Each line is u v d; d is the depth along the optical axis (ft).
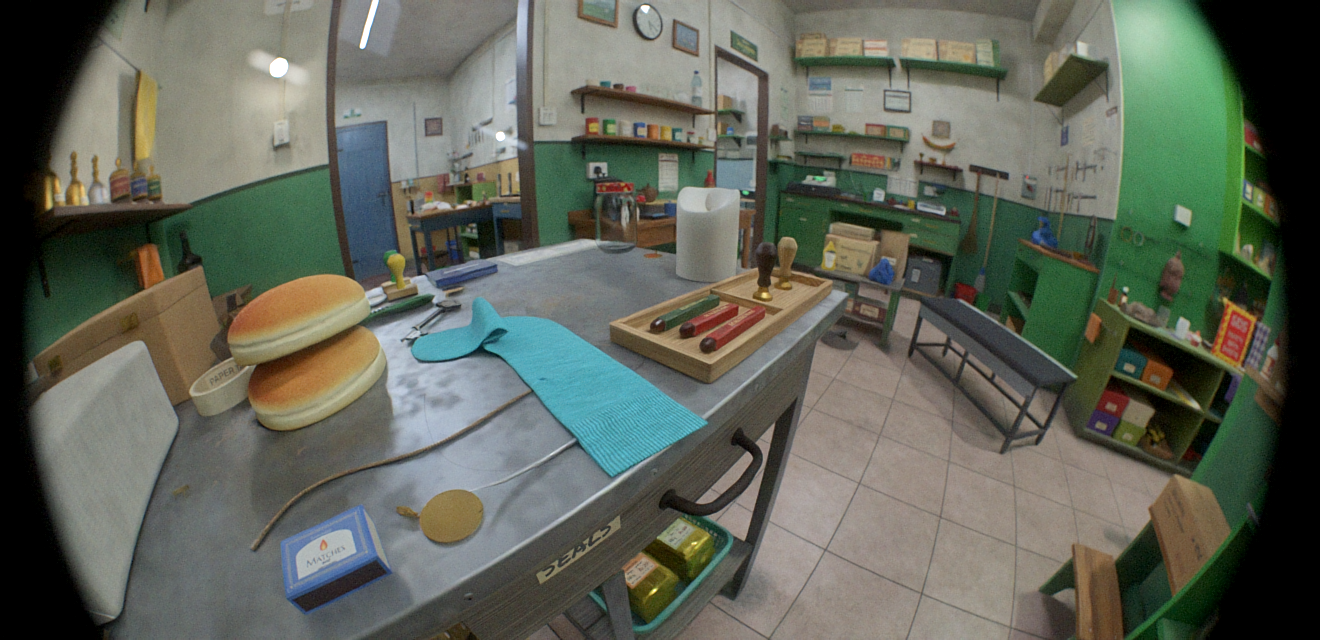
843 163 11.263
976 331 4.475
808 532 3.159
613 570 0.867
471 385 0.850
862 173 10.919
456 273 1.718
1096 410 3.160
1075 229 4.714
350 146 10.560
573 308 1.343
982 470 3.459
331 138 3.021
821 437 4.509
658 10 6.010
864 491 3.558
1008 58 5.734
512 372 0.915
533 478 0.585
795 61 10.275
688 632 2.303
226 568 0.242
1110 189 2.985
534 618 0.672
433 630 0.357
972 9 5.651
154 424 0.330
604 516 0.585
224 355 0.788
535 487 0.566
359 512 0.404
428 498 0.513
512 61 9.003
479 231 11.768
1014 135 6.715
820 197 10.880
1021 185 7.106
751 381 0.890
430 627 0.349
